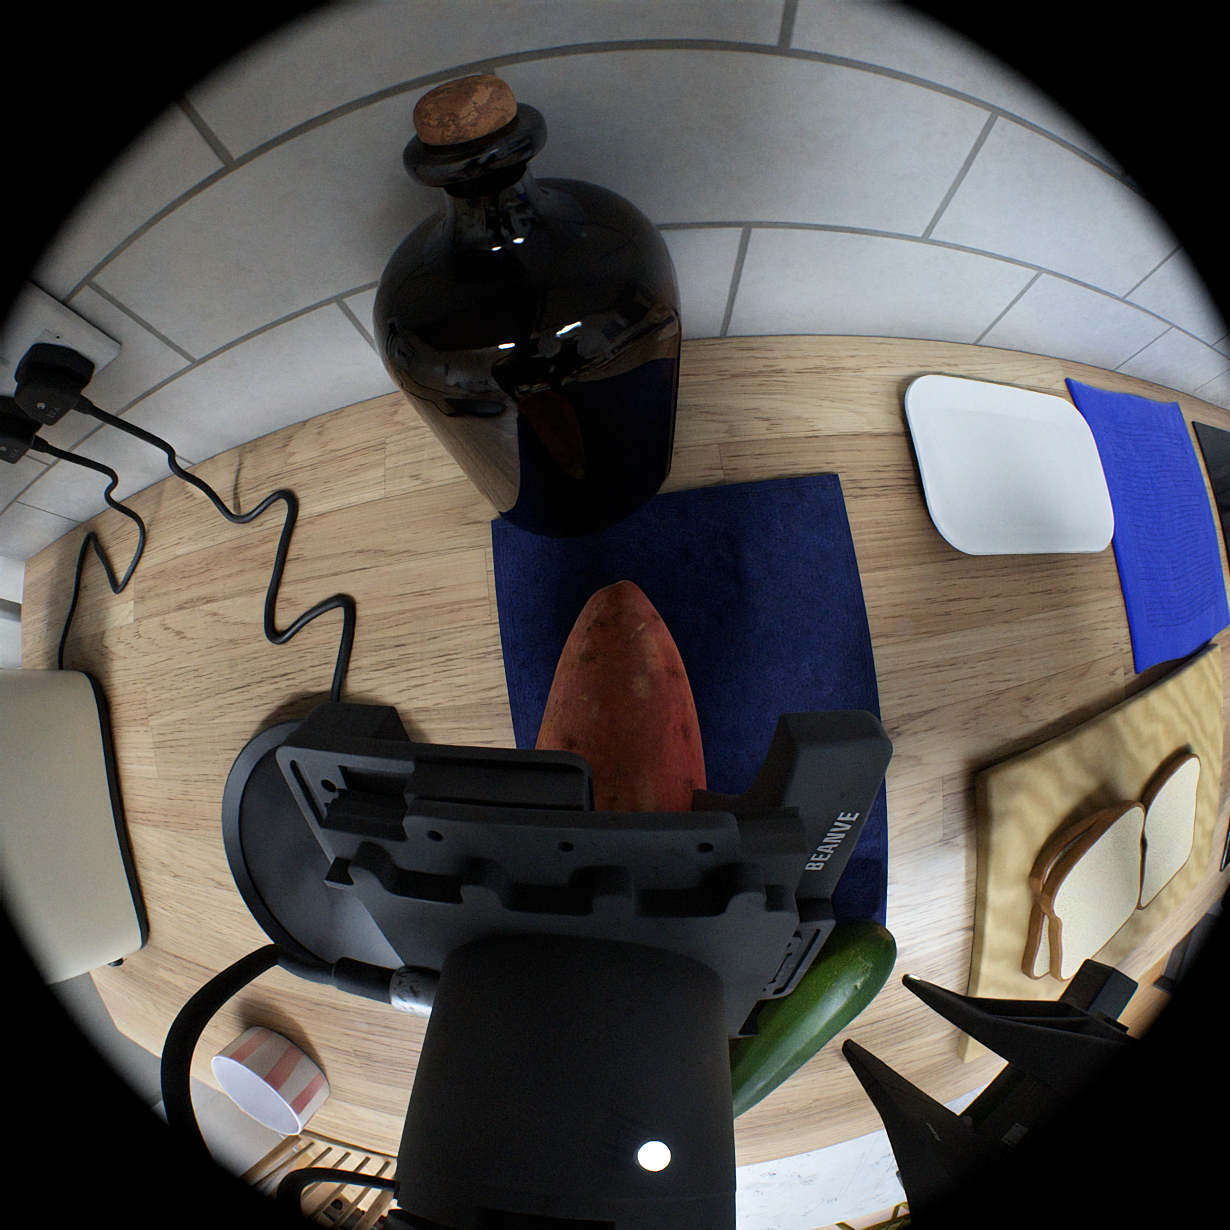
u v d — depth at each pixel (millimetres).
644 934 72
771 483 272
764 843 72
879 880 246
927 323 262
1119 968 215
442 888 73
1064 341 251
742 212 181
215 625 287
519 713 267
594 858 71
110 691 288
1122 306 185
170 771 278
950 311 245
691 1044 60
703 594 268
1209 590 244
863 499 274
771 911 69
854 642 261
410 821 70
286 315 195
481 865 71
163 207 95
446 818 69
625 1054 55
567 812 71
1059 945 192
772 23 77
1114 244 132
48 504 248
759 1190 270
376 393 291
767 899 71
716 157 148
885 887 245
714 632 266
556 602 272
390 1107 242
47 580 308
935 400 270
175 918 265
